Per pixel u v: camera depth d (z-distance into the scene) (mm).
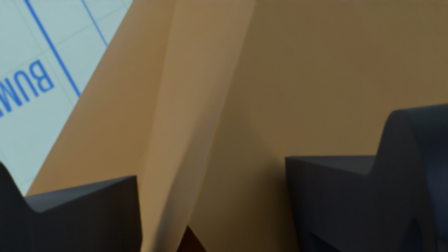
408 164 82
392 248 90
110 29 425
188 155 158
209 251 122
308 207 134
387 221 91
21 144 460
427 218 78
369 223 99
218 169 135
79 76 438
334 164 120
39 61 438
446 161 78
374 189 95
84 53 432
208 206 128
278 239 141
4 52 439
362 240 103
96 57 432
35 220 97
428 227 78
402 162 84
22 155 462
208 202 128
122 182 141
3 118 455
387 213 91
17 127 456
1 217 87
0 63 442
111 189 133
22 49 437
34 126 454
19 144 460
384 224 93
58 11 425
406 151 83
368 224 99
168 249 134
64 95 444
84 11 423
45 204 109
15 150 462
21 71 442
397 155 86
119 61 255
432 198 77
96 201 124
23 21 430
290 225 147
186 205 134
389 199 90
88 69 435
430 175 77
